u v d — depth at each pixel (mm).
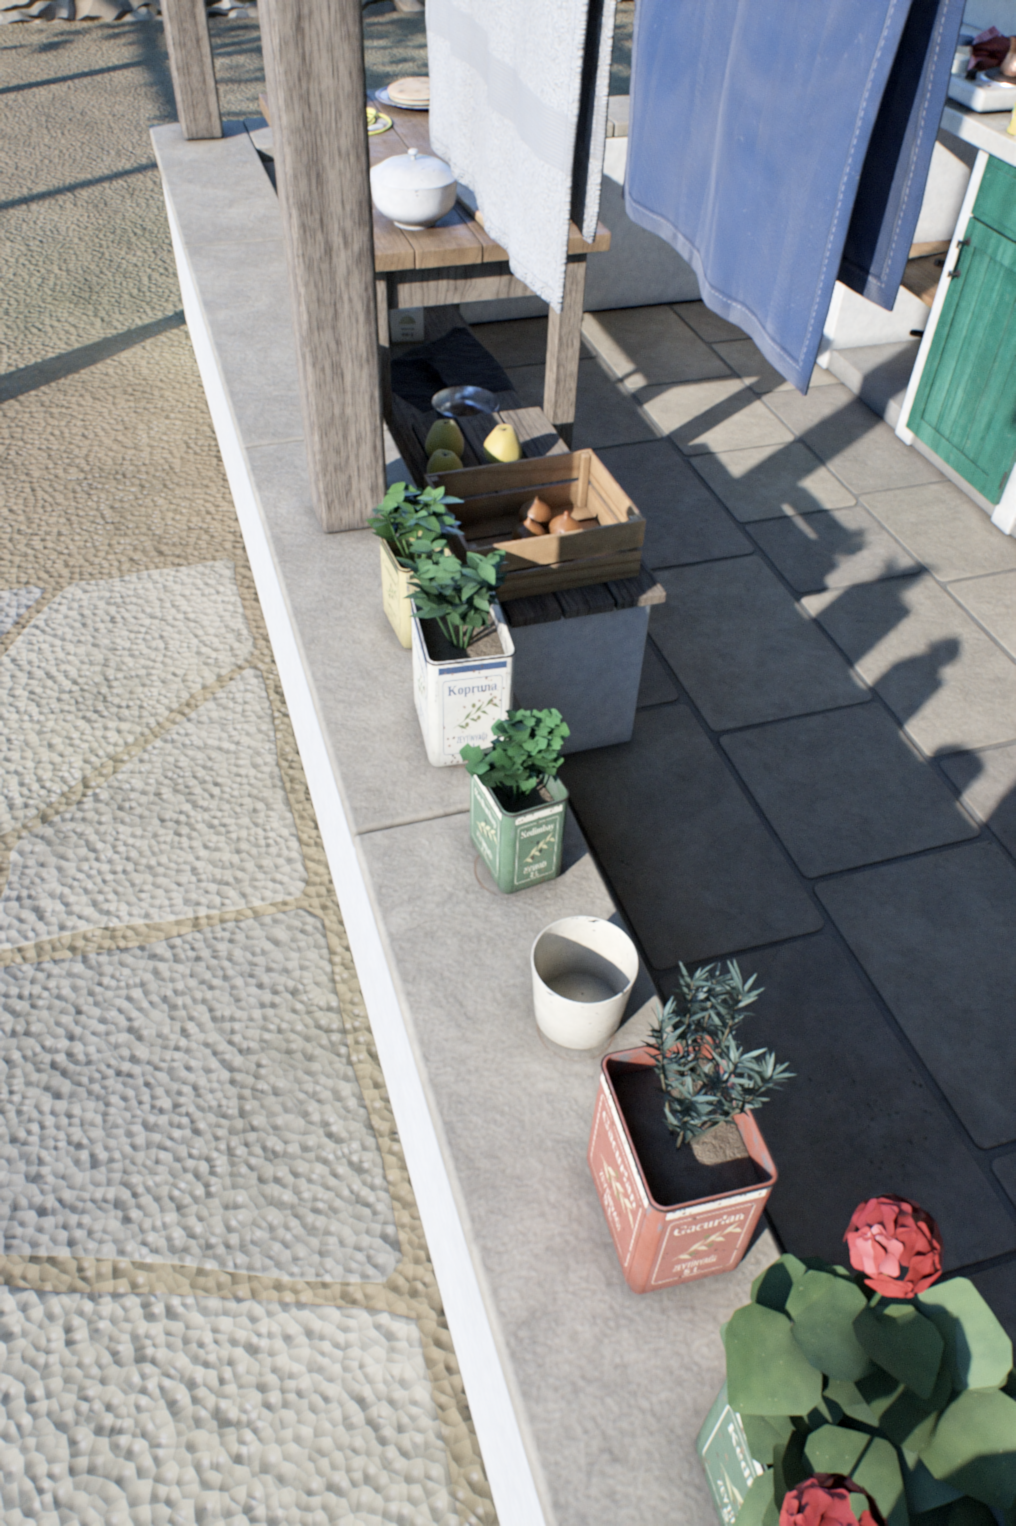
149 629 2751
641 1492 959
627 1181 1007
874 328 3800
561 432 2945
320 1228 1728
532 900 1405
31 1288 1658
